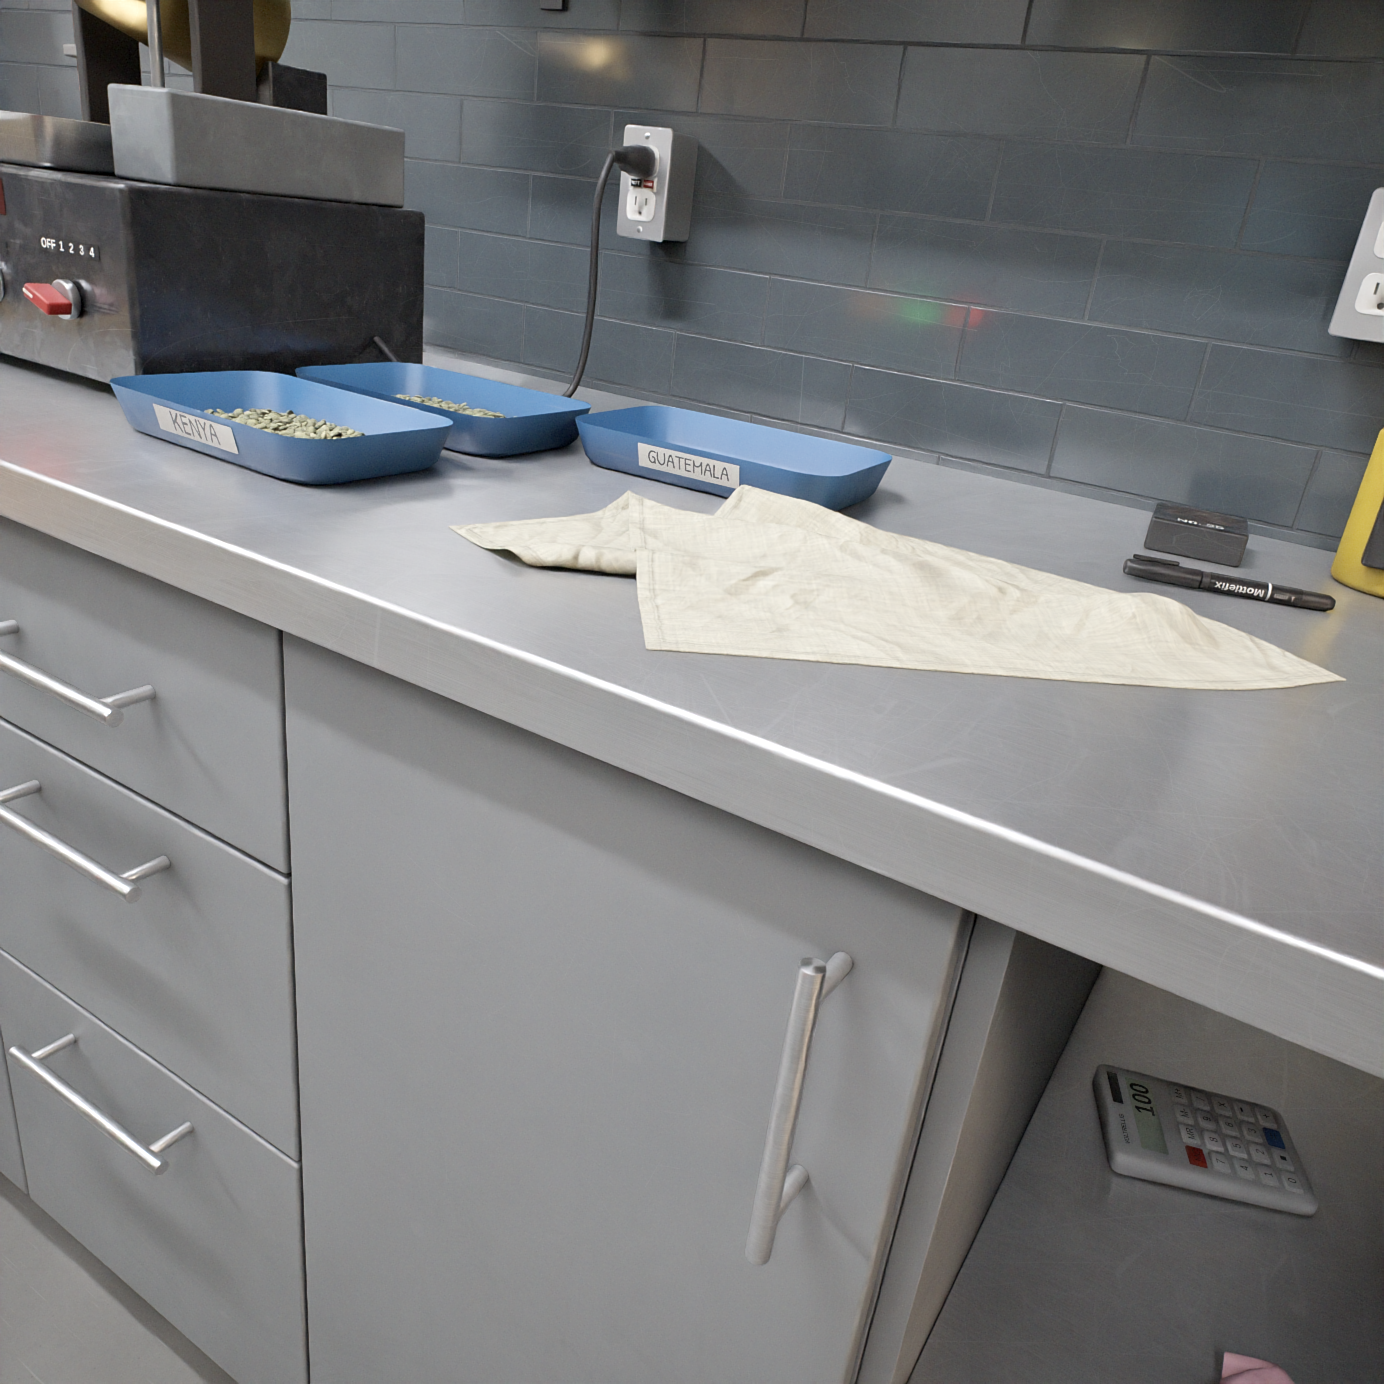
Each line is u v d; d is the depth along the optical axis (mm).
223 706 687
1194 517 852
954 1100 502
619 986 569
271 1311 893
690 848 517
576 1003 590
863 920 476
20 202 901
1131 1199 783
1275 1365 642
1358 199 844
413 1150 715
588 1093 606
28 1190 1117
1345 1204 802
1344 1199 806
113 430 818
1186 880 389
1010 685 546
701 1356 619
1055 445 1014
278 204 943
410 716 596
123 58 1065
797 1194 544
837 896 480
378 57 1297
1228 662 614
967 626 617
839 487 808
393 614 551
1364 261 810
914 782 435
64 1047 939
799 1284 561
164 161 869
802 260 1092
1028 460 1031
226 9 963
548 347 1285
